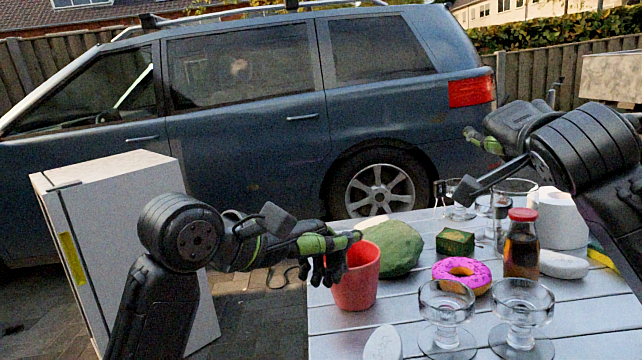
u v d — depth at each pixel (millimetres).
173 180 1464
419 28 2166
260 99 2120
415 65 3574
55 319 2038
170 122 2079
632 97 3038
